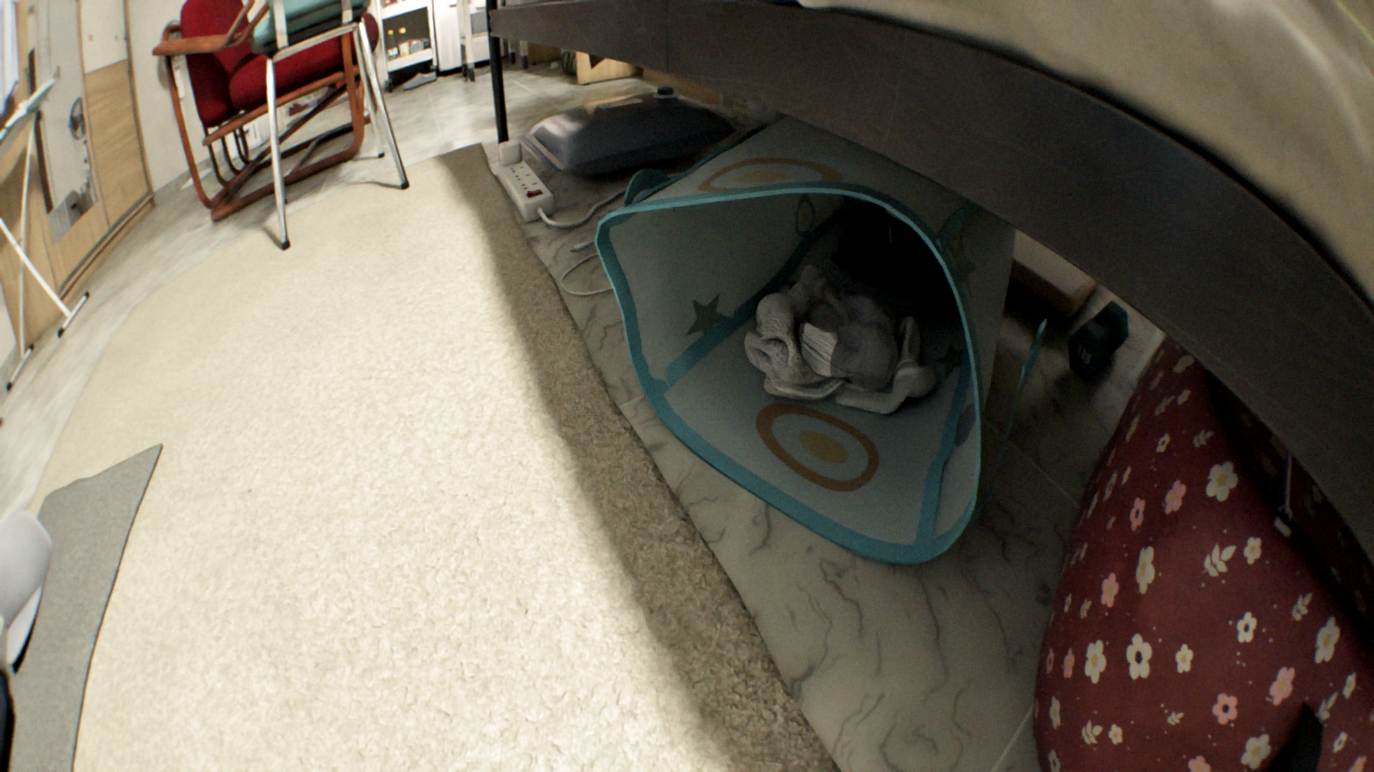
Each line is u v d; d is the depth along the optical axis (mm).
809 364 494
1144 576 159
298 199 1207
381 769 247
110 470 362
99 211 1255
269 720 244
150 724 184
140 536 317
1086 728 179
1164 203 106
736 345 570
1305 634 63
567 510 423
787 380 496
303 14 807
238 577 326
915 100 192
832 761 270
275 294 740
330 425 490
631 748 283
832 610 360
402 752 260
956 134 178
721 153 508
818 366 497
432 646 322
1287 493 82
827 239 762
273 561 349
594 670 322
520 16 747
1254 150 69
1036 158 149
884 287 655
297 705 261
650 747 283
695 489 451
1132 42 98
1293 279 62
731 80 304
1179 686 123
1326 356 51
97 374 543
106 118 1247
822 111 244
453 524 407
